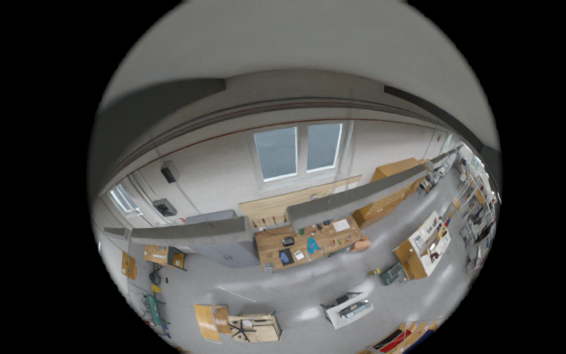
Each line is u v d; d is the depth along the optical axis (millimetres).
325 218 688
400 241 2669
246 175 1415
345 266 2479
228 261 1986
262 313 1596
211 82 466
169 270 1887
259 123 1016
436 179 3250
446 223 1601
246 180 1460
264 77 820
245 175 1410
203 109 820
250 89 856
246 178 1442
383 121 1417
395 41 59
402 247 2096
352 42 121
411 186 3262
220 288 1990
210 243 563
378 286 1913
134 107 69
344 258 2635
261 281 2278
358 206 732
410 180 855
